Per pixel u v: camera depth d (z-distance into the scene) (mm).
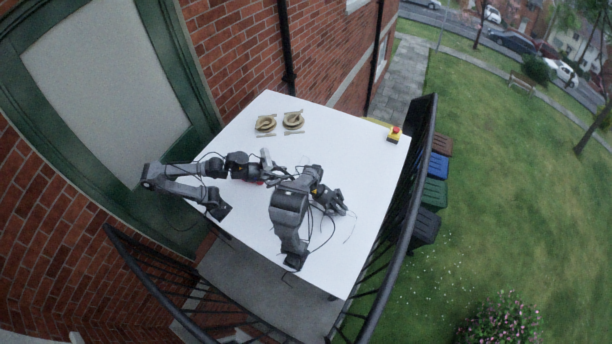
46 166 481
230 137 1263
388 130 1218
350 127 1246
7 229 306
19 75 302
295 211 509
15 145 331
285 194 526
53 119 510
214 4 941
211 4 926
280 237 574
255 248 873
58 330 429
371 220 913
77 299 649
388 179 1027
